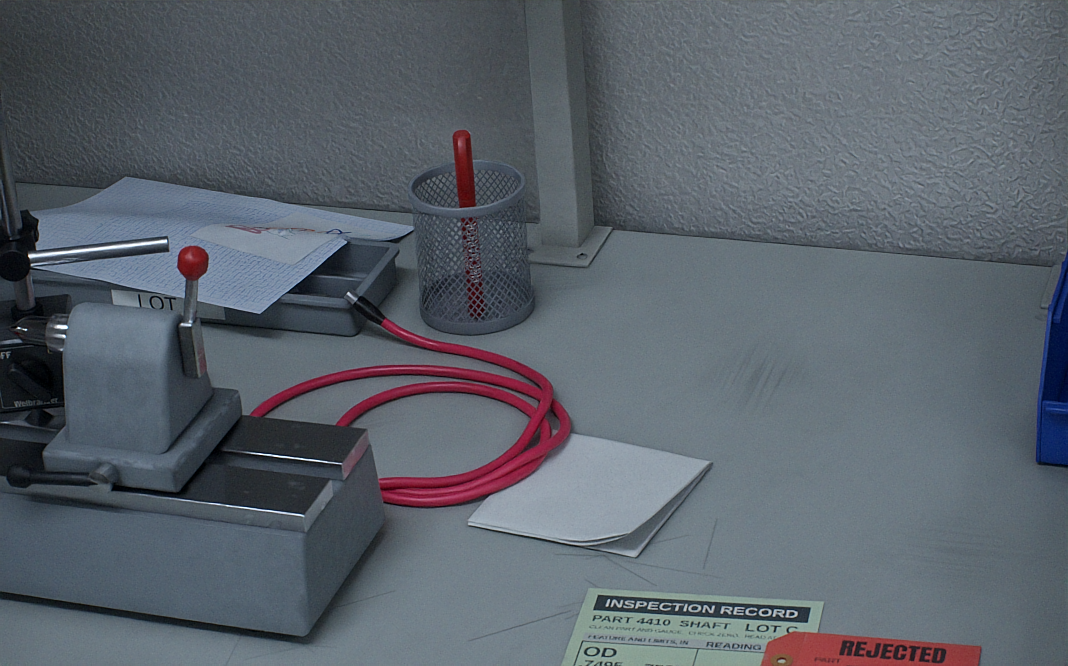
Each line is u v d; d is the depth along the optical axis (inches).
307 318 73.35
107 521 60.66
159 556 60.49
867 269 74.69
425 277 72.82
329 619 61.01
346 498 61.31
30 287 63.24
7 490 61.55
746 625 59.56
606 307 73.76
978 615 59.23
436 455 67.27
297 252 75.33
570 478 65.59
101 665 59.91
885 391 68.52
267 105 81.54
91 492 60.71
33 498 61.32
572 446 66.91
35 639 61.01
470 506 64.99
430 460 67.07
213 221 78.49
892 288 73.57
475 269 72.66
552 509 64.39
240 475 60.71
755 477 65.24
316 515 59.66
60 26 82.61
